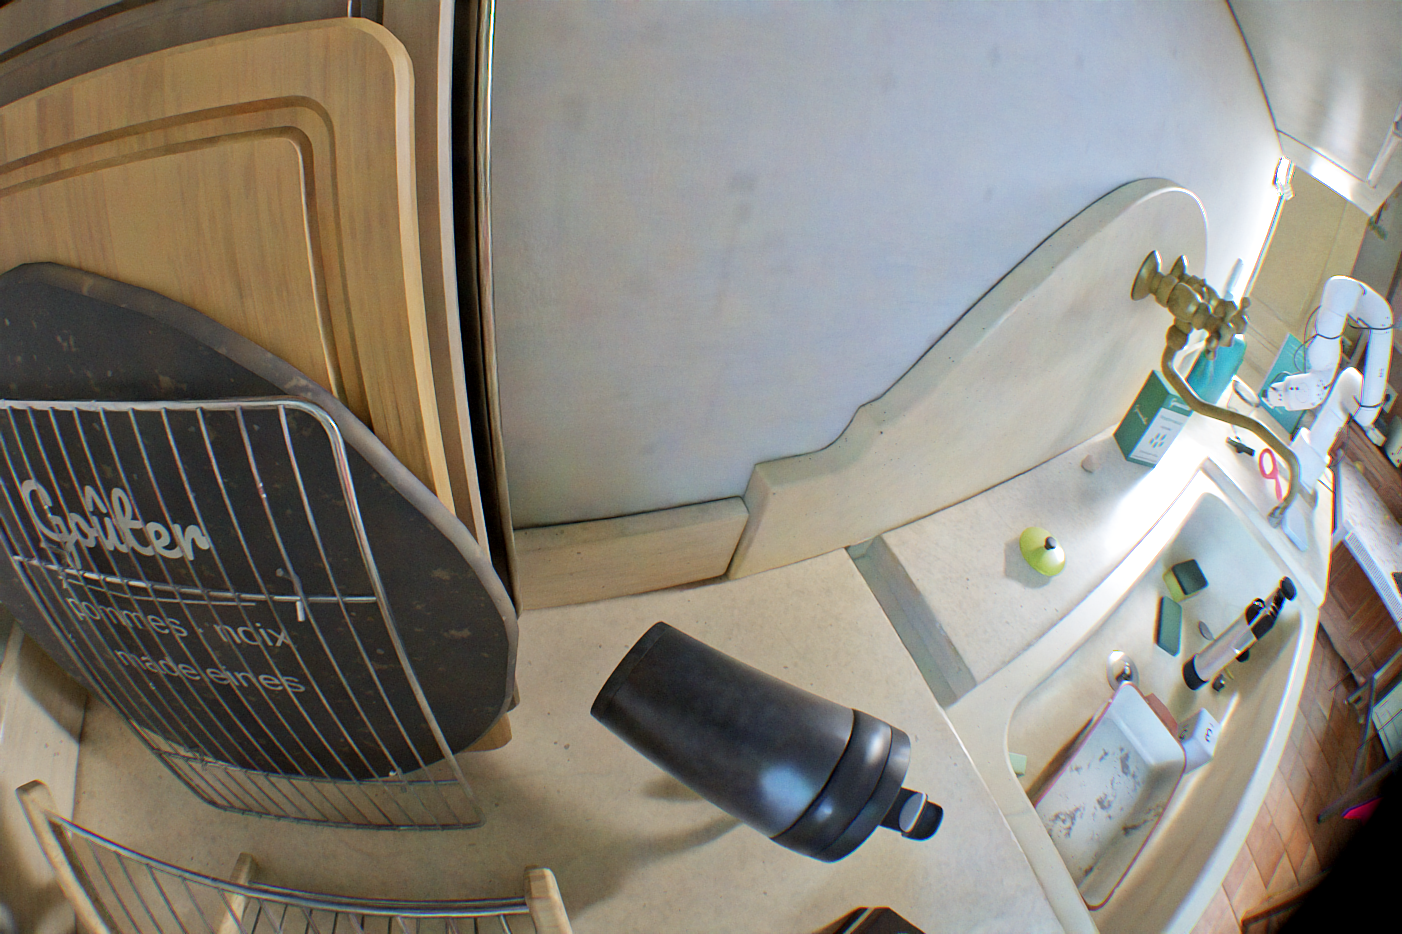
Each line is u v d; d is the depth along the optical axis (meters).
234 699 0.160
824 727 0.193
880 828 0.205
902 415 0.335
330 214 0.126
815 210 0.256
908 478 0.389
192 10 0.098
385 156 0.121
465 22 0.149
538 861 0.191
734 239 0.252
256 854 0.137
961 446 0.393
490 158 0.169
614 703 0.220
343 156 0.118
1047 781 0.266
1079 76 0.253
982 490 0.479
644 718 0.211
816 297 0.288
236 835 0.142
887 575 0.410
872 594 0.383
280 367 0.126
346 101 0.113
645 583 0.370
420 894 0.154
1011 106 0.252
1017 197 0.294
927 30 0.214
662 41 0.192
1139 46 0.252
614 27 0.184
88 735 0.137
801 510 0.357
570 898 0.170
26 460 0.088
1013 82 0.243
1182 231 0.371
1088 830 0.201
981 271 0.322
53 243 0.091
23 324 0.086
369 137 0.118
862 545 0.437
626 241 0.237
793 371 0.315
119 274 0.104
